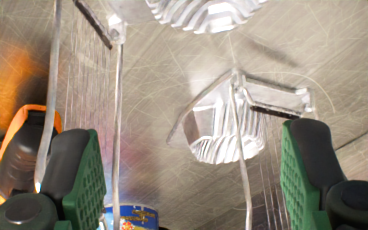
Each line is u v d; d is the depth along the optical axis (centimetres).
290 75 42.0
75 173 16.2
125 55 38.6
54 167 16.5
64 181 15.8
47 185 15.9
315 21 36.3
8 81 40.8
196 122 44.6
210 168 57.1
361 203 14.2
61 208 15.5
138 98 43.9
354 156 52.2
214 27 31.9
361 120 49.2
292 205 17.1
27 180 45.3
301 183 15.4
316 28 37.0
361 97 45.5
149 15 34.2
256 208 64.0
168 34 36.7
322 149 16.4
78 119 46.5
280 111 41.6
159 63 39.7
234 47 38.4
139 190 61.7
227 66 40.5
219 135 43.9
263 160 56.0
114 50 38.0
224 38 37.4
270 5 34.6
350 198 14.4
